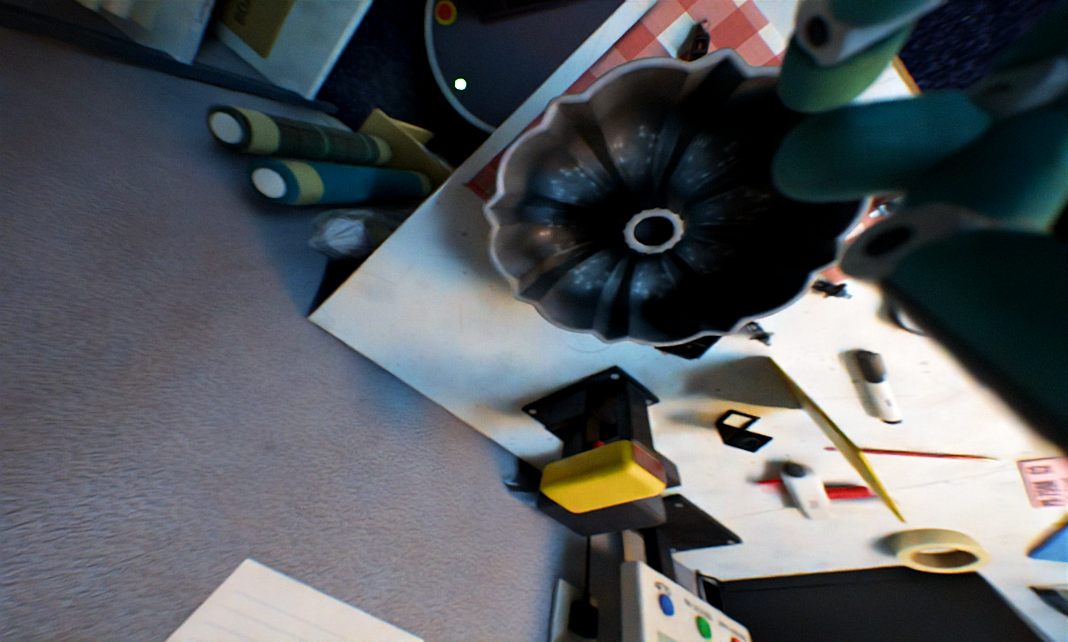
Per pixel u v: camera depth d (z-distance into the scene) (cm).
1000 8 75.1
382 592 35.9
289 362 46.4
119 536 27.3
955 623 48.9
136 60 65.5
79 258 38.6
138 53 64.8
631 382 44.8
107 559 26.2
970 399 38.7
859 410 42.2
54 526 25.6
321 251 65.8
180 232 49.0
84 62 59.0
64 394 30.6
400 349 51.3
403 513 42.7
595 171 32.3
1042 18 74.7
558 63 76.8
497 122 85.5
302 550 34.0
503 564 46.8
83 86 55.4
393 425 50.3
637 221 25.9
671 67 20.9
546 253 36.6
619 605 54.9
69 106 51.1
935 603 51.5
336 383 48.9
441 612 38.2
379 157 85.2
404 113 109.1
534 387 50.4
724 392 44.5
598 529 51.1
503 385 51.4
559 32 73.8
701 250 34.5
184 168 57.5
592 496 33.5
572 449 39.5
